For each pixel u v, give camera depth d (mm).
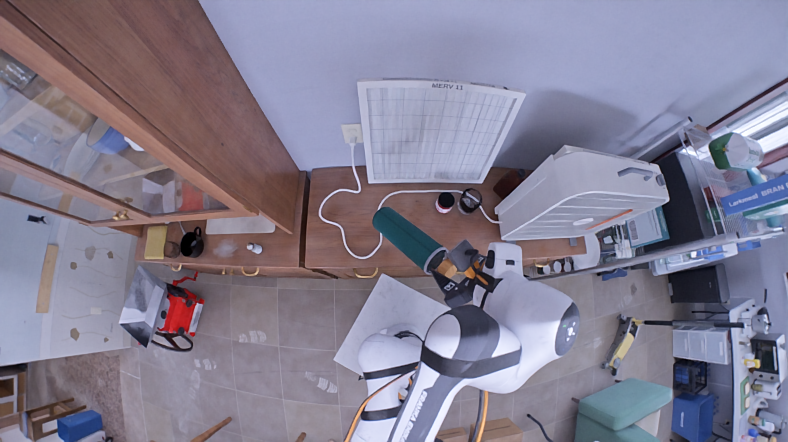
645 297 1687
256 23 366
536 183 631
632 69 402
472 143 819
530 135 811
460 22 405
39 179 254
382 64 539
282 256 959
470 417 1479
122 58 171
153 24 199
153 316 1196
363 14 390
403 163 915
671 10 217
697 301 1317
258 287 1733
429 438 221
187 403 1412
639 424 965
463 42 460
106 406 1266
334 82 590
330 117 738
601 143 781
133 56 187
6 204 531
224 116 463
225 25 347
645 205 540
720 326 706
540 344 246
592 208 581
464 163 928
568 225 766
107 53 147
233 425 1399
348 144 899
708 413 1002
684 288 1492
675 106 464
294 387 1535
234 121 510
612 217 674
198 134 381
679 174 547
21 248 628
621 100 526
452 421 1474
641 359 1512
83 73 126
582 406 1267
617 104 549
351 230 980
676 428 1171
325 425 1456
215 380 1503
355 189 1025
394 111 689
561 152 518
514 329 292
